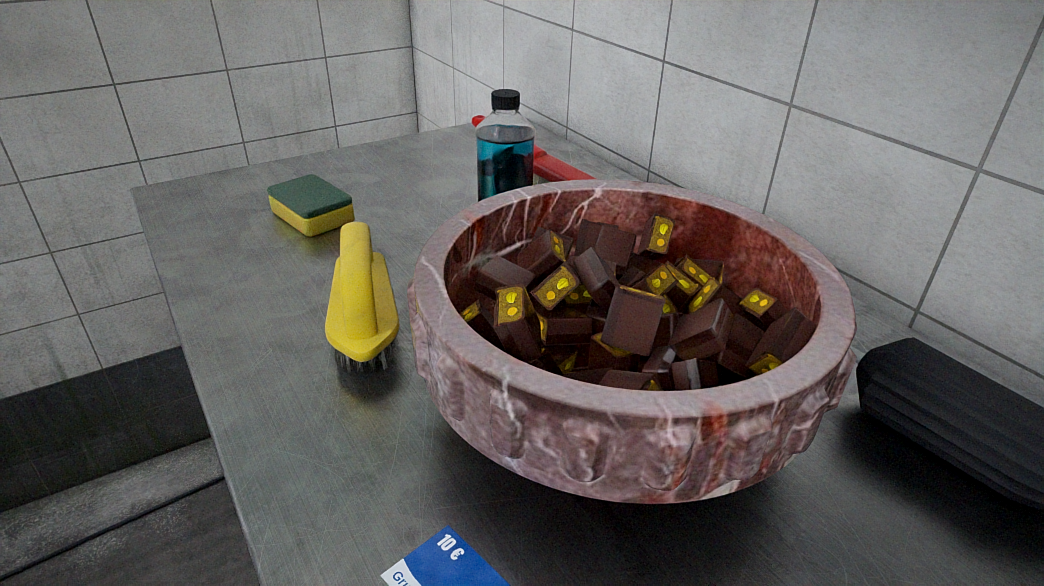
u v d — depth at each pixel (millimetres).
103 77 1207
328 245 745
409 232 773
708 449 361
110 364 1476
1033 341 575
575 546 429
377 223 790
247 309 640
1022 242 560
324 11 1354
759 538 436
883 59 614
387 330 557
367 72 1463
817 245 733
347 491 462
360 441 501
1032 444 436
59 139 1217
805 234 743
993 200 569
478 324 443
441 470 479
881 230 664
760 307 457
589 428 353
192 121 1322
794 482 476
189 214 801
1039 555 429
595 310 476
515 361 379
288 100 1402
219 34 1273
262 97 1371
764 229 517
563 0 986
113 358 1473
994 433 448
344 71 1435
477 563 416
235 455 488
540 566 417
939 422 474
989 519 452
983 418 455
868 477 481
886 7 598
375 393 545
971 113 564
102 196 1302
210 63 1289
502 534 436
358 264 553
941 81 577
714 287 481
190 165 1361
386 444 499
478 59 1253
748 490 469
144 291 1437
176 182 876
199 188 862
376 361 577
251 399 537
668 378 412
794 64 693
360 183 883
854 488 472
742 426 355
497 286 493
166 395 1586
